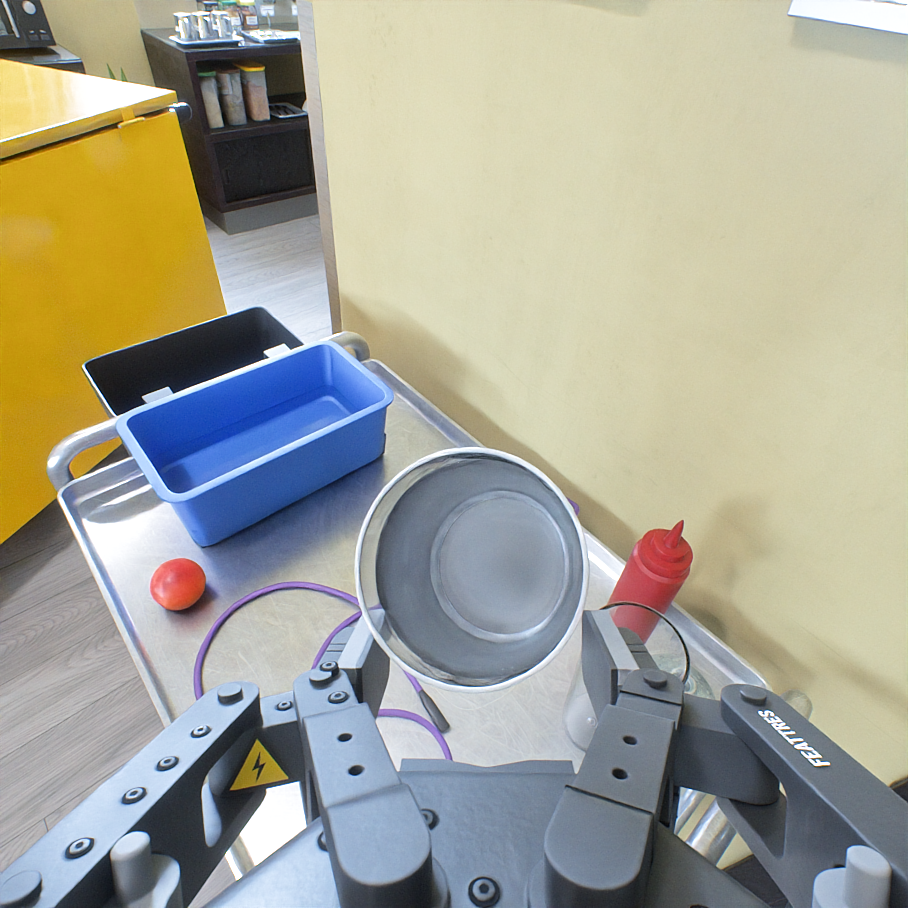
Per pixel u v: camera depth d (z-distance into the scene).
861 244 0.410
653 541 0.516
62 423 1.528
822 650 0.584
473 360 0.836
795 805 0.093
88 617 1.547
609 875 0.065
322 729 0.099
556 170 0.583
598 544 0.698
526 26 0.540
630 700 0.114
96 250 1.475
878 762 0.590
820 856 0.088
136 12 2.863
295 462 0.697
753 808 0.110
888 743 0.571
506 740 0.553
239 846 0.478
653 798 0.081
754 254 0.469
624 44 0.477
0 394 1.347
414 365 0.974
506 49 0.567
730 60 0.423
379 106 0.754
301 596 0.652
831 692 0.598
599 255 0.587
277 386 0.815
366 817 0.075
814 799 0.089
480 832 0.083
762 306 0.482
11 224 1.262
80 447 0.704
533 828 0.083
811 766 0.094
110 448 1.707
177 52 2.679
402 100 0.715
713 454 0.584
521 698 0.583
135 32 2.904
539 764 0.099
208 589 0.651
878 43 0.357
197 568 0.627
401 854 0.069
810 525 0.535
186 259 1.776
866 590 0.519
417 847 0.070
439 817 0.086
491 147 0.636
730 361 0.526
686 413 0.588
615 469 0.705
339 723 0.100
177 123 1.599
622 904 0.064
